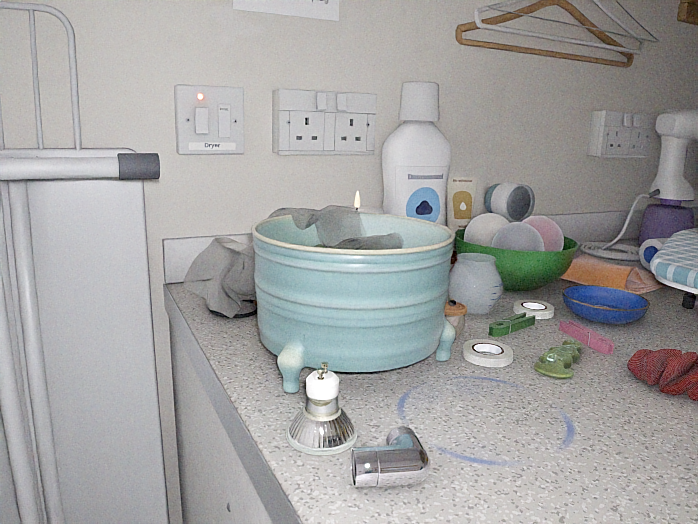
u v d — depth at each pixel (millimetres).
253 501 395
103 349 668
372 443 373
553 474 343
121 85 650
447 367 496
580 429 396
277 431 384
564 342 543
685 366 446
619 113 1000
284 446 366
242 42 703
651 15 1029
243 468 414
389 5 782
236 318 603
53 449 607
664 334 590
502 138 931
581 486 331
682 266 526
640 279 738
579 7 943
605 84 1013
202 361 514
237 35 698
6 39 586
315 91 728
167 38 661
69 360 652
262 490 360
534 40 914
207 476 564
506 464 353
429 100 743
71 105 631
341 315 415
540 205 1007
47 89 616
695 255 577
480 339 564
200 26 675
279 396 434
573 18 942
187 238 719
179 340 653
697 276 508
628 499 319
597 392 454
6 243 592
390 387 455
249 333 562
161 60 664
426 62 831
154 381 704
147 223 702
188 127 674
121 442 697
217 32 686
